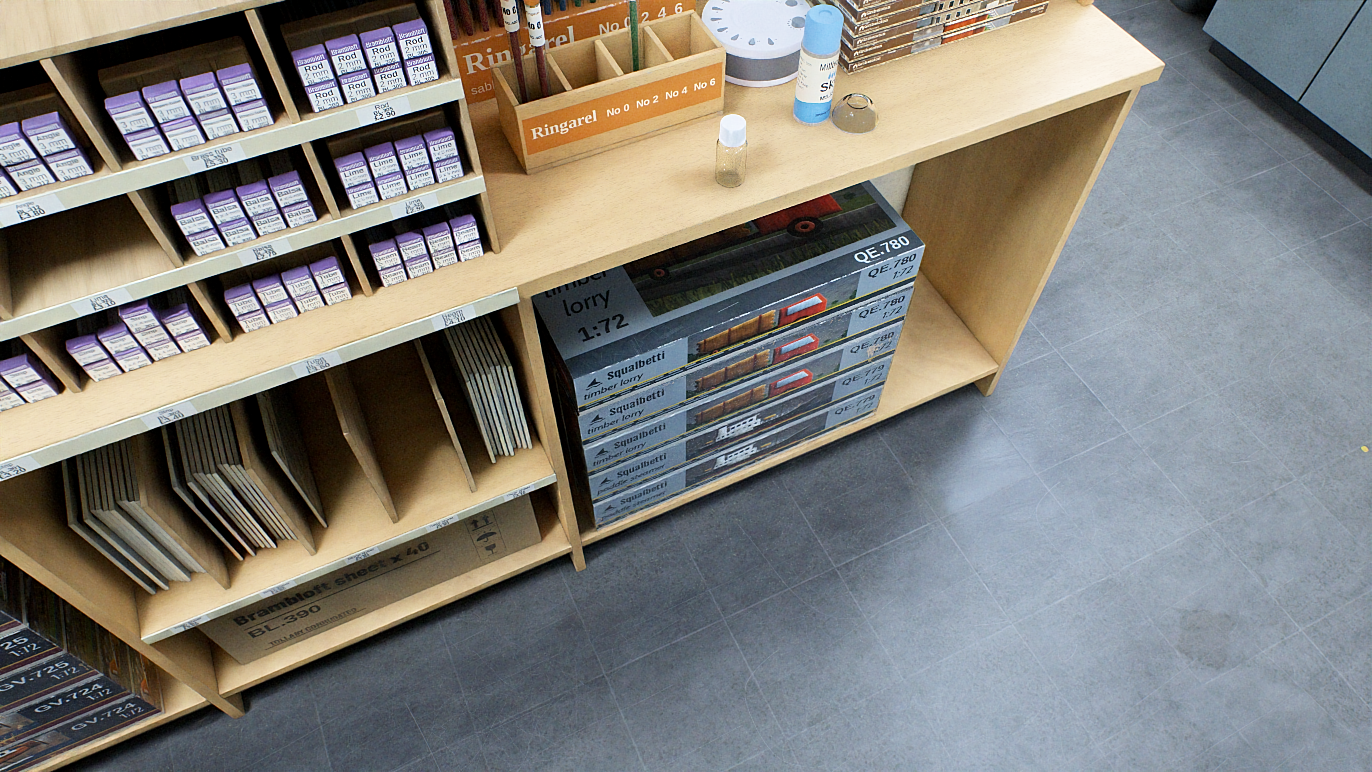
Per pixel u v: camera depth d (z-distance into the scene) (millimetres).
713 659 1578
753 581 1659
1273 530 1725
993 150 1589
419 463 1377
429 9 814
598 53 1092
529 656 1578
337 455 1384
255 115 782
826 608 1631
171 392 915
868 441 1829
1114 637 1605
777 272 1334
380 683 1550
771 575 1666
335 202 892
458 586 1534
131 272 852
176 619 1238
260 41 732
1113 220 2183
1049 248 1547
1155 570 1677
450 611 1622
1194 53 2553
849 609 1630
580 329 1272
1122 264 2103
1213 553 1697
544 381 1187
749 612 1626
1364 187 2254
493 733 1505
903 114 1165
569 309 1292
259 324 956
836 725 1517
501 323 1301
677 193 1081
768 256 1352
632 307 1295
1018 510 1744
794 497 1756
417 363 1482
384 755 1484
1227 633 1611
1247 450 1824
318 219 892
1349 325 2007
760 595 1644
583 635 1600
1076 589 1655
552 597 1638
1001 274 1693
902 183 1851
